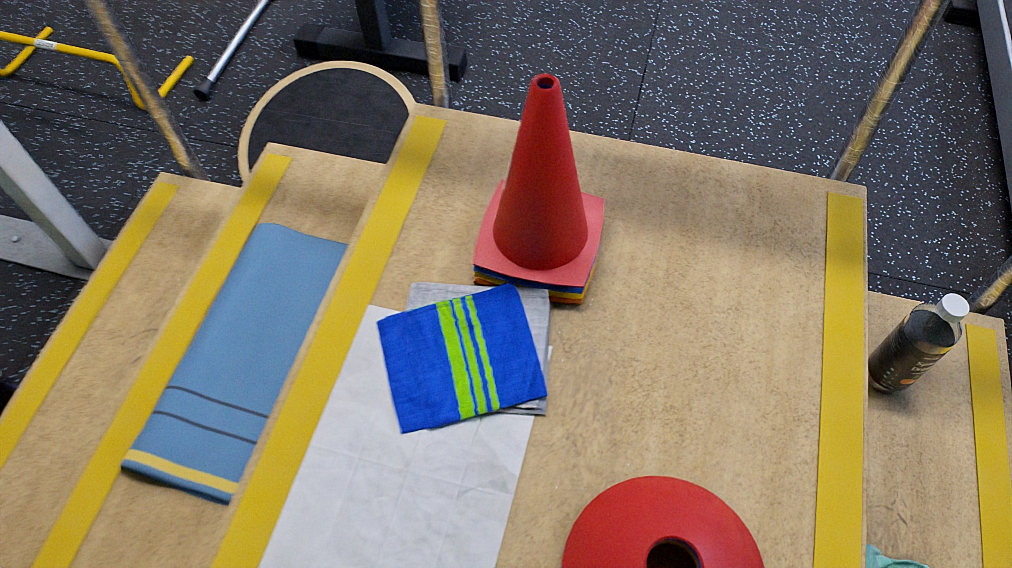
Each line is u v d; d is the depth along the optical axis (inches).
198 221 50.15
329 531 27.09
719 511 26.12
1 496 39.71
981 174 59.06
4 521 38.94
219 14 71.95
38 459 40.89
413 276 33.32
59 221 50.16
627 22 70.06
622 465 28.35
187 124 63.54
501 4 71.85
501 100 64.41
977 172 59.19
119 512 33.39
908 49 29.45
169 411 35.15
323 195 43.62
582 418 29.45
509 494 27.77
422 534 26.99
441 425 29.14
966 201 57.53
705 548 24.20
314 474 28.30
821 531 26.73
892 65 30.47
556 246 30.58
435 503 27.62
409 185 36.17
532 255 30.90
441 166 36.92
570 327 31.74
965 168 59.44
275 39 69.59
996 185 58.40
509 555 26.57
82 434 41.71
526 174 27.84
